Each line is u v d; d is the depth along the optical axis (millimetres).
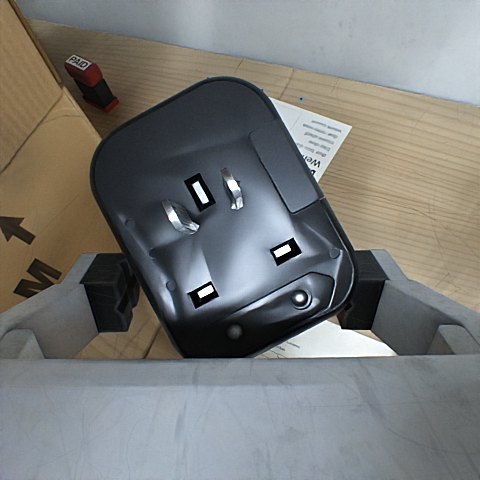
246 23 489
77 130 285
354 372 51
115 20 590
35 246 282
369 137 432
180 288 81
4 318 73
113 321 92
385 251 96
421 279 350
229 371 52
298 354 334
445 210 378
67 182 293
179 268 81
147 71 541
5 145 227
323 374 51
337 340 335
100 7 578
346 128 441
